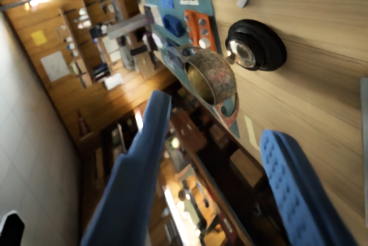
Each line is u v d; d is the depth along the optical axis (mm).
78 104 2535
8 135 1417
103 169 2112
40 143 1794
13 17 2088
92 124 2658
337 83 203
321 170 265
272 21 252
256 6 268
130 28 849
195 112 2533
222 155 2163
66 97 2450
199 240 1557
